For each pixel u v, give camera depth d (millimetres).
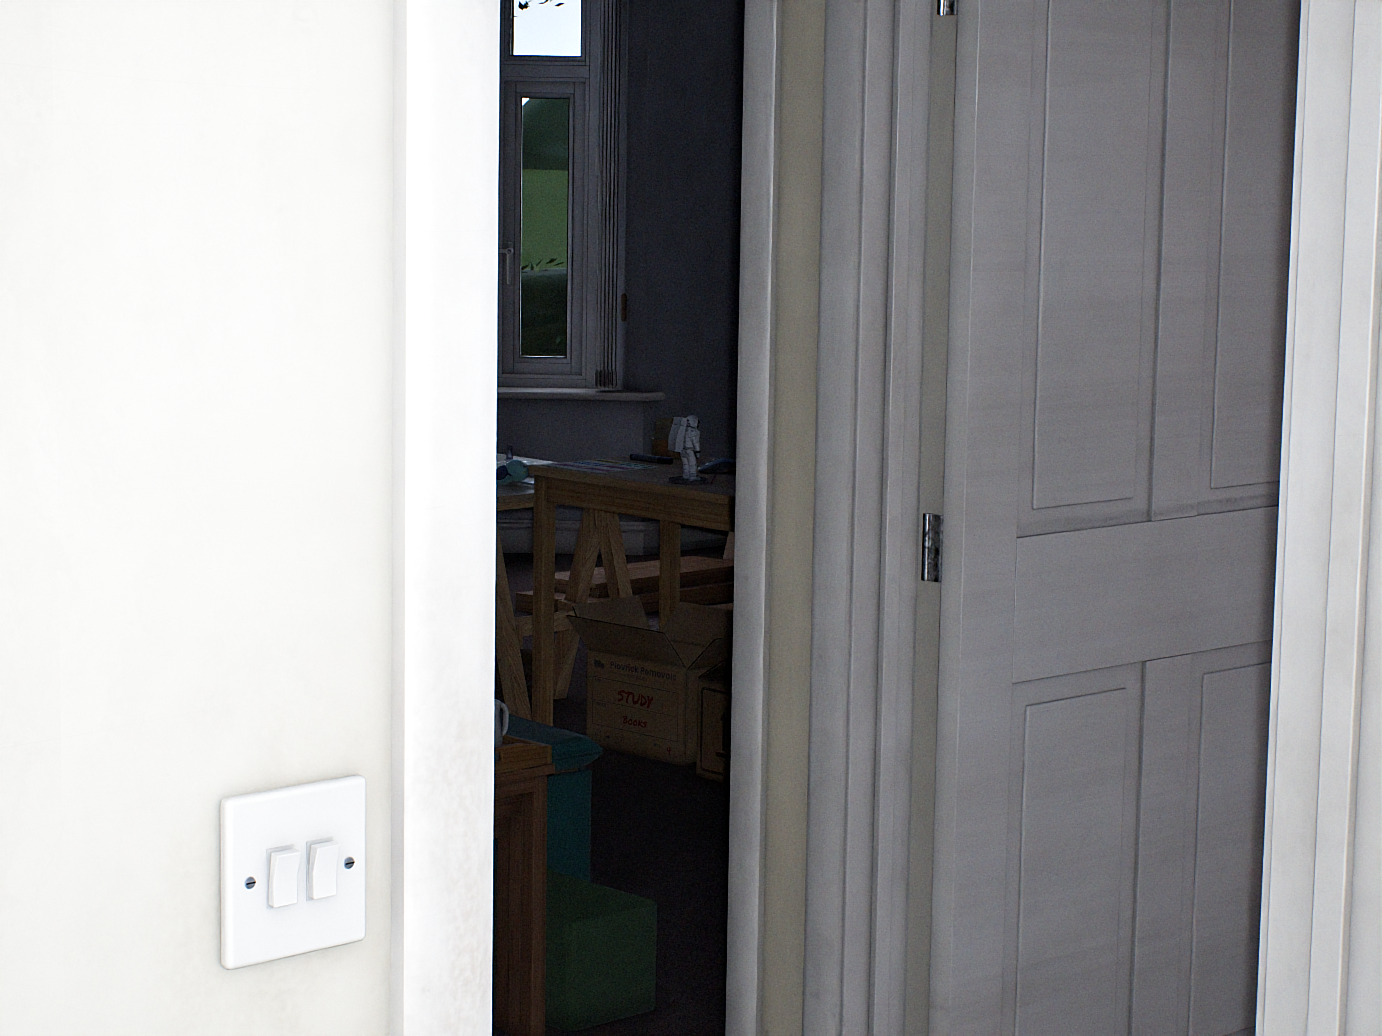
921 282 3930
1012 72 3914
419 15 1470
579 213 10881
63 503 1378
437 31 1476
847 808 3948
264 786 1475
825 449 3899
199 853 1453
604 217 10860
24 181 1345
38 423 1364
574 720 7961
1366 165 2168
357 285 1481
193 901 1453
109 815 1414
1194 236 4201
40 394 1363
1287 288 4360
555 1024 5307
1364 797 2229
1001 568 4010
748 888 4073
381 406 1499
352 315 1481
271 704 1473
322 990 1515
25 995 1393
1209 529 4299
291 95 1441
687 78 10800
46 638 1379
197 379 1421
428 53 1475
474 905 1558
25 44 1338
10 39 1332
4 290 1344
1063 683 4133
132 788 1422
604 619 7711
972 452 3946
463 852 1548
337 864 1501
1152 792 4281
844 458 3882
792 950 4046
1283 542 2269
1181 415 4227
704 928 5974
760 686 4029
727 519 7080
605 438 10850
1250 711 4417
